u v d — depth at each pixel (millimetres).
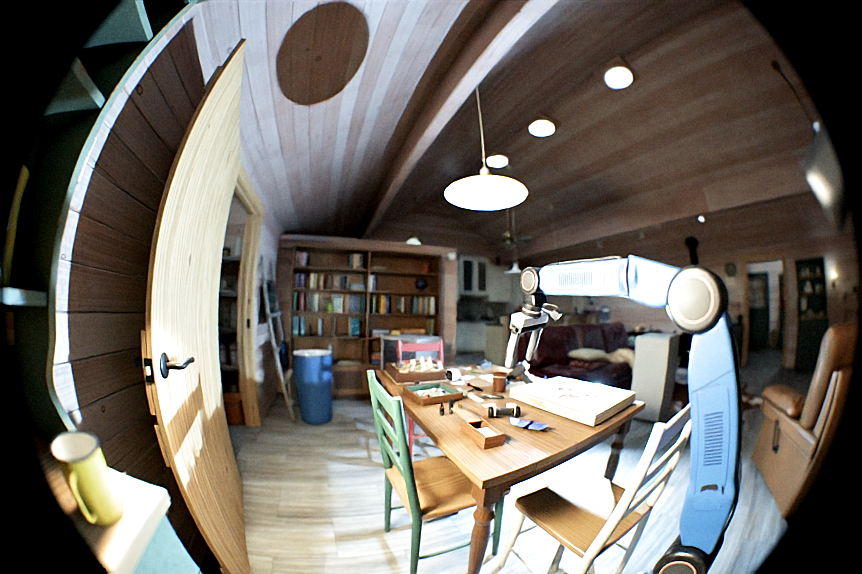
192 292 666
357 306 3214
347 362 3162
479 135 3417
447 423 867
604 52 1613
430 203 7117
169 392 406
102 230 296
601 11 921
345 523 968
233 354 2133
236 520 634
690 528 168
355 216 4750
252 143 1363
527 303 782
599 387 1005
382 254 3494
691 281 302
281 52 787
